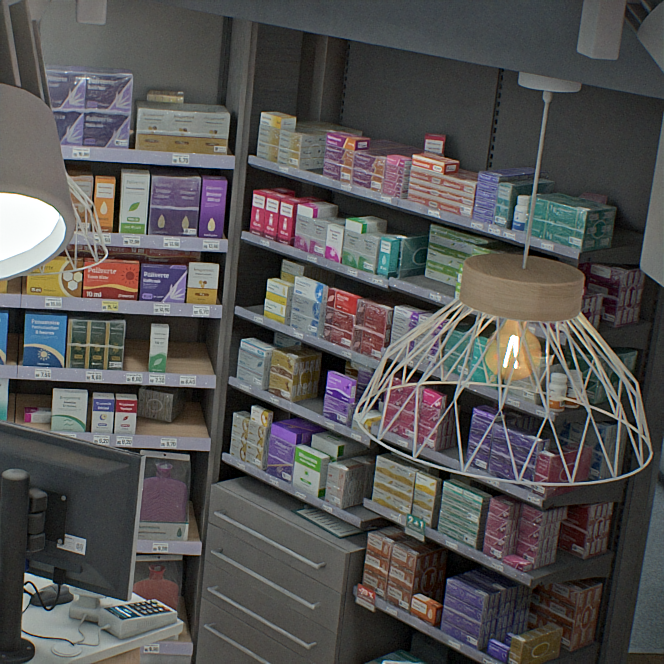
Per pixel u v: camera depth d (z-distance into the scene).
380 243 4.789
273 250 5.095
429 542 4.915
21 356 5.379
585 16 2.127
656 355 4.562
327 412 5.021
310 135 4.981
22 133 0.885
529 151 4.758
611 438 4.562
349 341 4.909
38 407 5.468
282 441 5.192
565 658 4.686
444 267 4.741
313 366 5.166
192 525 5.633
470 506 4.632
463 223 4.499
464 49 2.690
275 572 5.201
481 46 2.665
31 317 5.234
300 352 5.168
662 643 6.332
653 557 7.114
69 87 5.037
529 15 2.591
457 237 4.690
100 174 5.491
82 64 5.383
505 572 4.538
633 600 4.826
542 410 4.367
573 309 2.768
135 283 5.229
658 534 7.364
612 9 2.084
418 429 4.743
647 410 4.607
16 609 3.650
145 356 5.481
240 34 5.156
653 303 4.510
